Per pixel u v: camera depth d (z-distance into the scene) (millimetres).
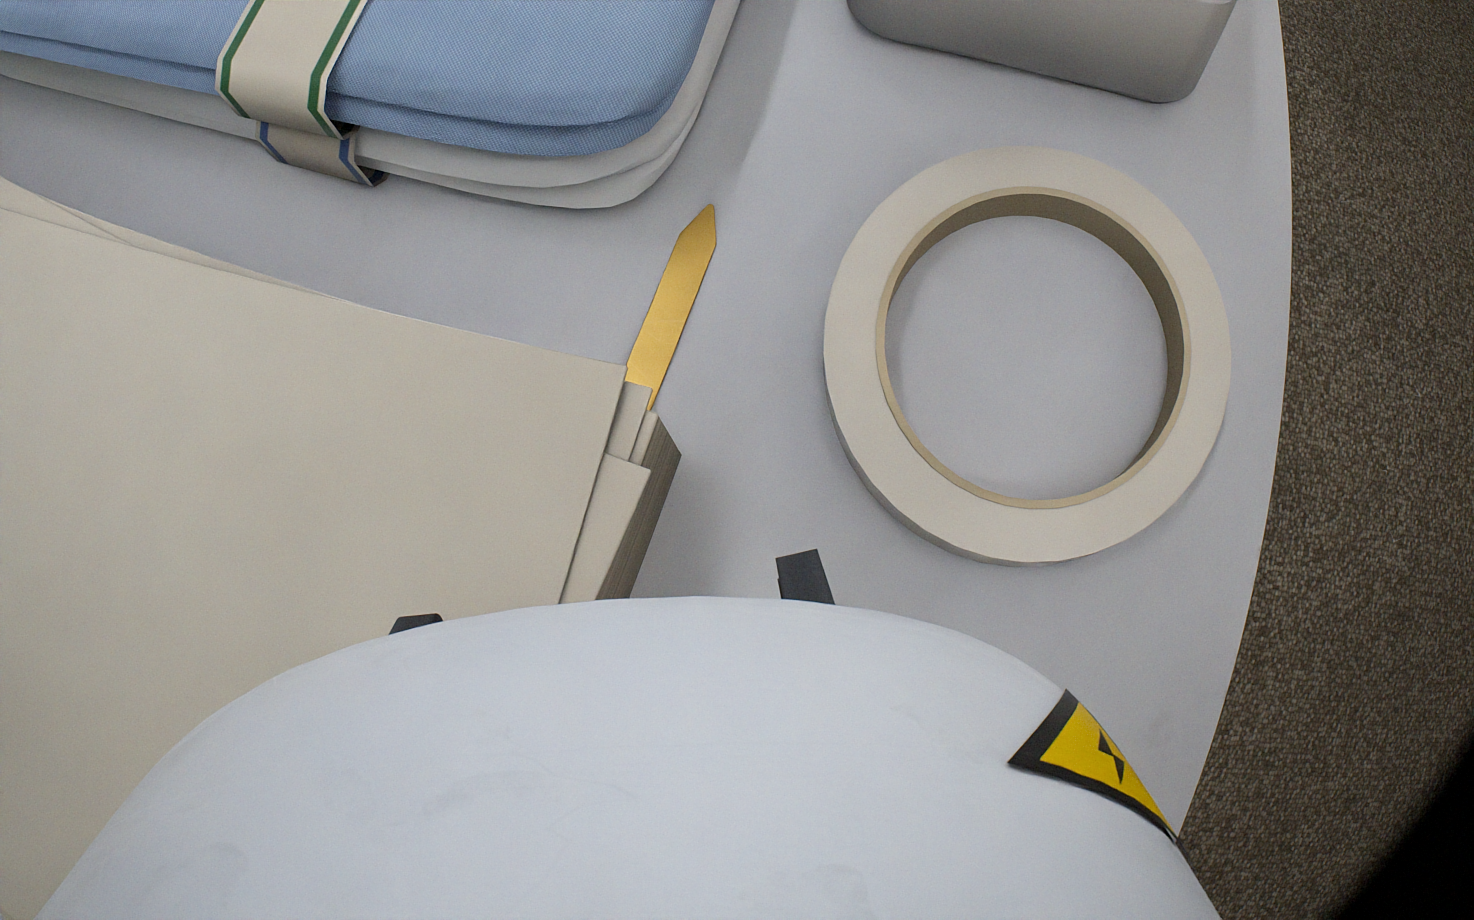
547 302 239
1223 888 447
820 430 210
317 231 263
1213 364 183
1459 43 726
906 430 194
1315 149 724
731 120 253
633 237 242
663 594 199
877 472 192
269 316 205
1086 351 204
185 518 185
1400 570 525
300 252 261
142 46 247
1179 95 219
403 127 232
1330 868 413
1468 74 707
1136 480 177
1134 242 203
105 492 192
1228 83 227
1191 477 173
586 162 231
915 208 218
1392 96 724
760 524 203
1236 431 185
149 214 280
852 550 196
